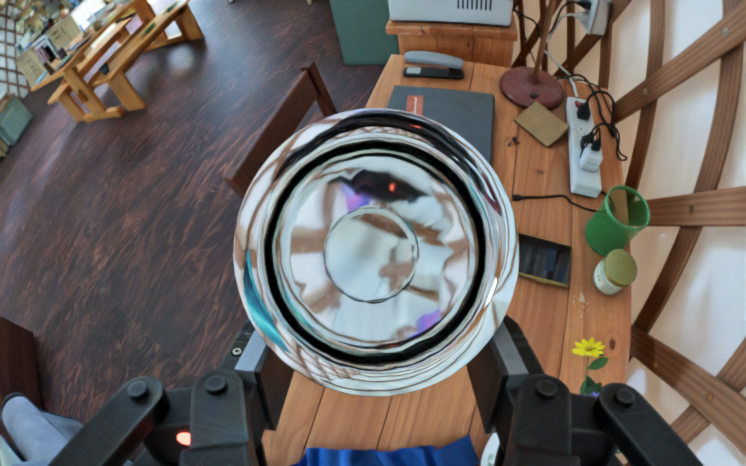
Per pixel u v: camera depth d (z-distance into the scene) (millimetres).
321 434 447
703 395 302
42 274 1677
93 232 1759
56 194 2063
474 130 648
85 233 1770
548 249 526
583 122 620
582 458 60
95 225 1785
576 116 627
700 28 353
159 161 1950
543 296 502
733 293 319
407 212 150
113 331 1407
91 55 2386
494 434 341
